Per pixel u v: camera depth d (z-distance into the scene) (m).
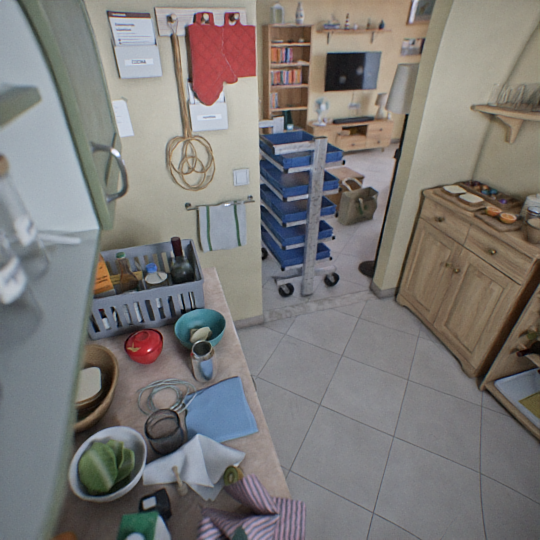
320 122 5.289
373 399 1.959
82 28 0.794
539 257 1.534
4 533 0.252
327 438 1.777
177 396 0.952
